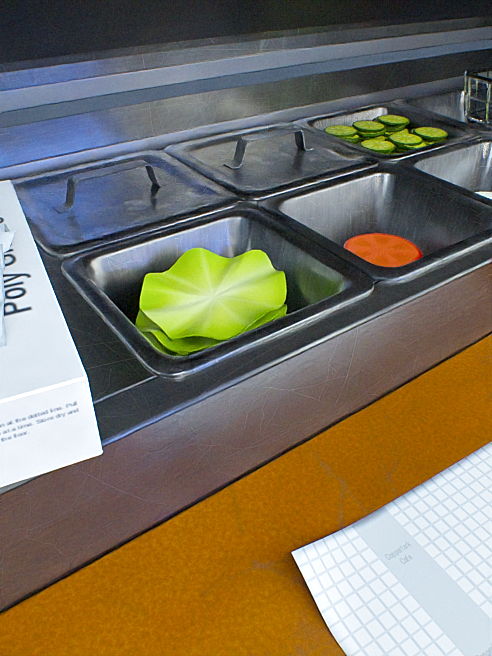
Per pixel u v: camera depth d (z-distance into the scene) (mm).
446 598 303
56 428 249
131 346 333
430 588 308
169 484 326
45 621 290
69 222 464
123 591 304
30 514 271
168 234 447
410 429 403
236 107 640
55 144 540
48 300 287
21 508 265
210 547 327
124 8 435
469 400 428
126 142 579
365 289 386
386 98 771
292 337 347
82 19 429
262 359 330
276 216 474
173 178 541
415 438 397
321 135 639
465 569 317
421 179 545
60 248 421
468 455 385
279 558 322
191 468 331
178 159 573
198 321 384
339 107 728
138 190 517
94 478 285
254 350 337
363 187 554
